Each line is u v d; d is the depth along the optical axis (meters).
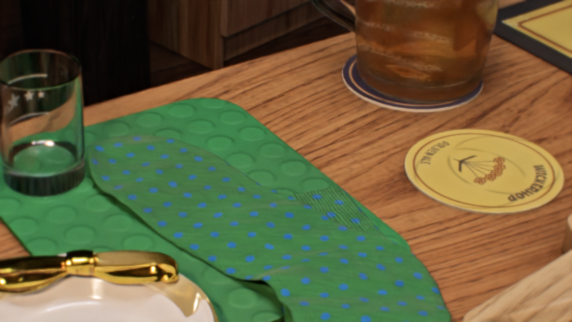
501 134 0.848
